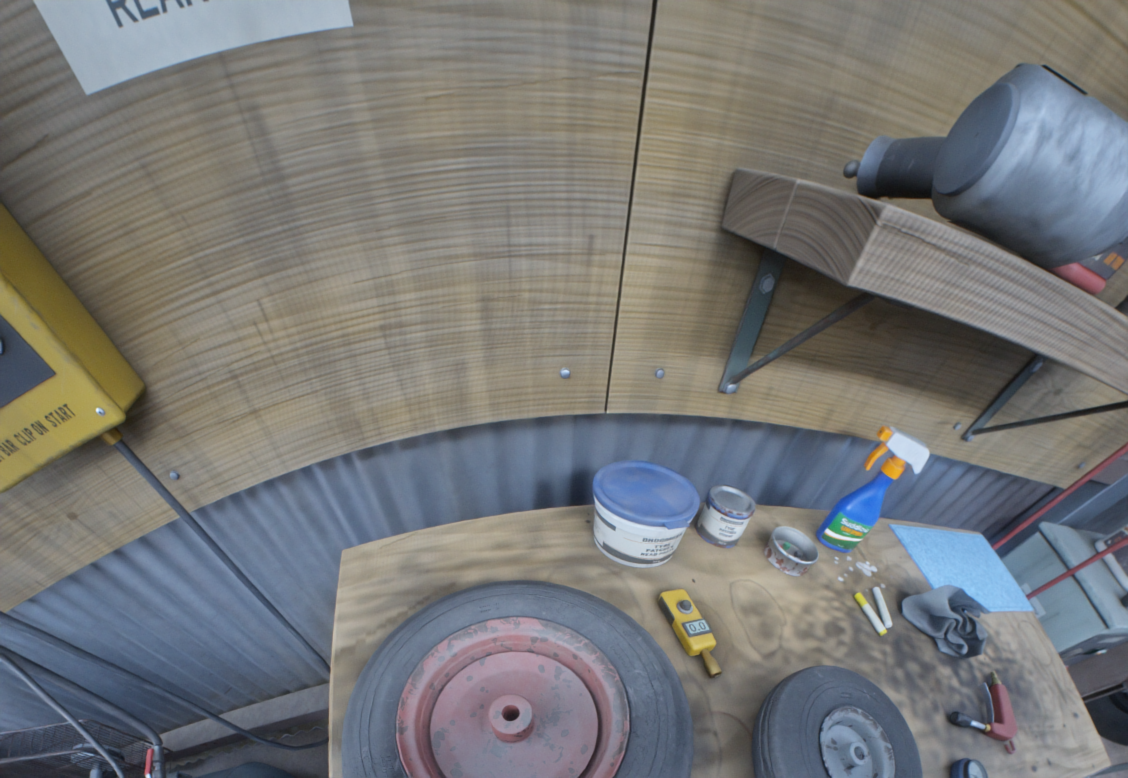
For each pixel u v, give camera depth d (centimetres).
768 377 33.3
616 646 36.9
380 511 59.1
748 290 23.8
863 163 10.7
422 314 24.7
